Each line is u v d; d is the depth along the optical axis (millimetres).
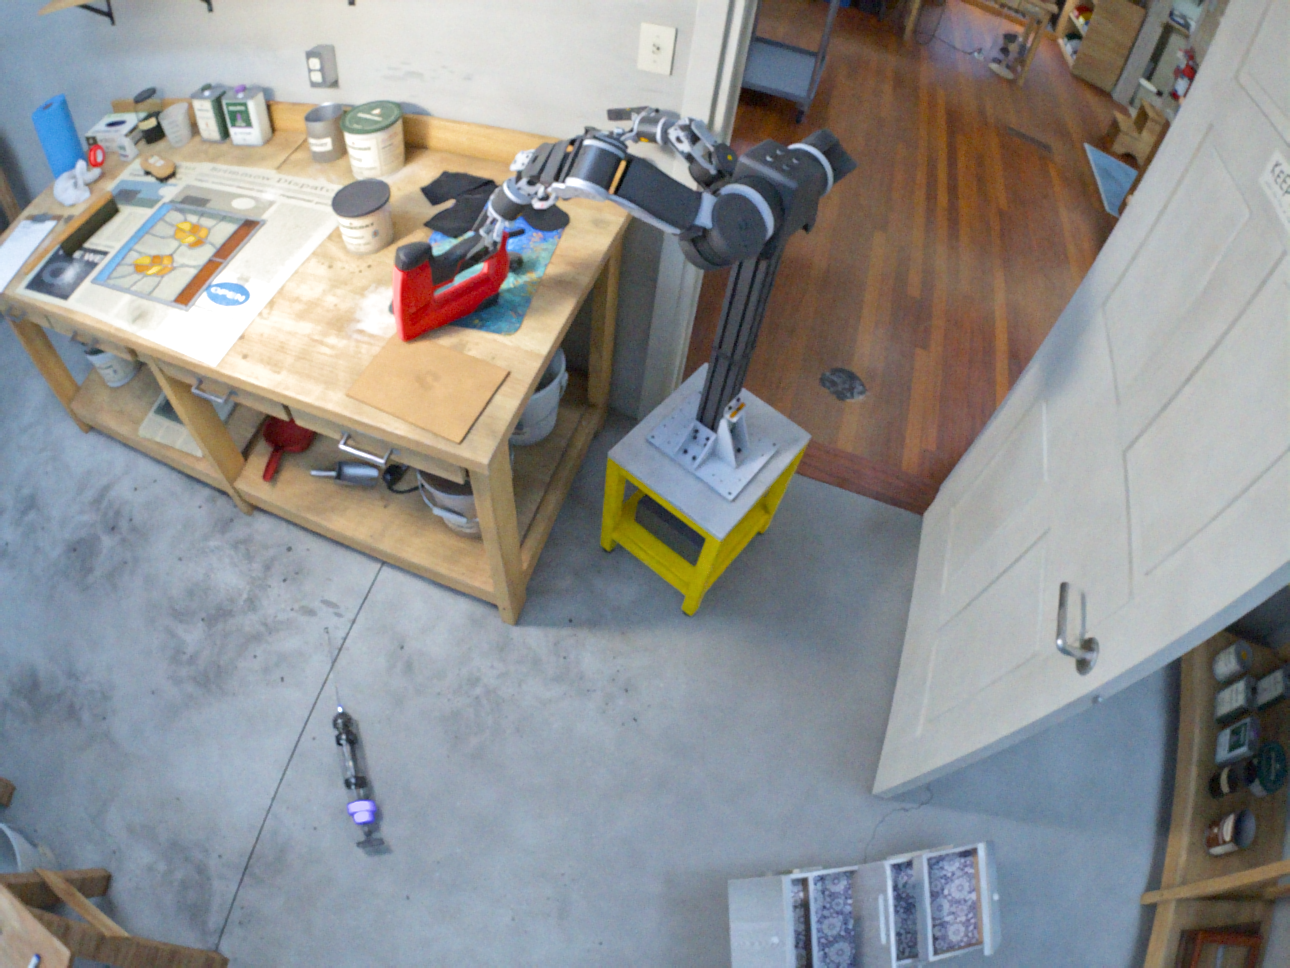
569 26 1276
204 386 1357
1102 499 1089
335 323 1295
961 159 3419
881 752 1820
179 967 1153
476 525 1790
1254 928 1303
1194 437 836
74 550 1853
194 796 1552
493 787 1695
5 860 1215
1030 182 3424
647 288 1843
